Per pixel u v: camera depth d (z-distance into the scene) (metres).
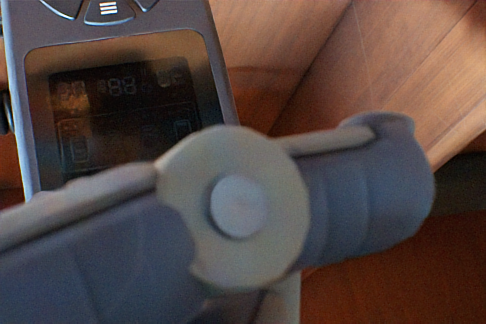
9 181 0.417
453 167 0.393
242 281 0.060
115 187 0.058
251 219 0.061
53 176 0.186
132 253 0.056
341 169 0.067
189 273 0.058
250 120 0.418
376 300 0.465
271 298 0.076
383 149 0.070
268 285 0.078
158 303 0.057
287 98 0.403
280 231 0.062
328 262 0.071
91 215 0.056
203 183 0.060
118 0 0.208
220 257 0.060
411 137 0.072
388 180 0.069
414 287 0.476
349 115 0.345
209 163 0.061
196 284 0.059
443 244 0.496
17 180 0.419
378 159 0.069
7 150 0.381
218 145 0.062
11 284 0.052
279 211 0.063
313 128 0.384
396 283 0.474
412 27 0.287
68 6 0.205
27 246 0.054
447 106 0.271
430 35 0.276
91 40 0.203
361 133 0.071
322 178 0.066
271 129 0.442
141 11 0.208
